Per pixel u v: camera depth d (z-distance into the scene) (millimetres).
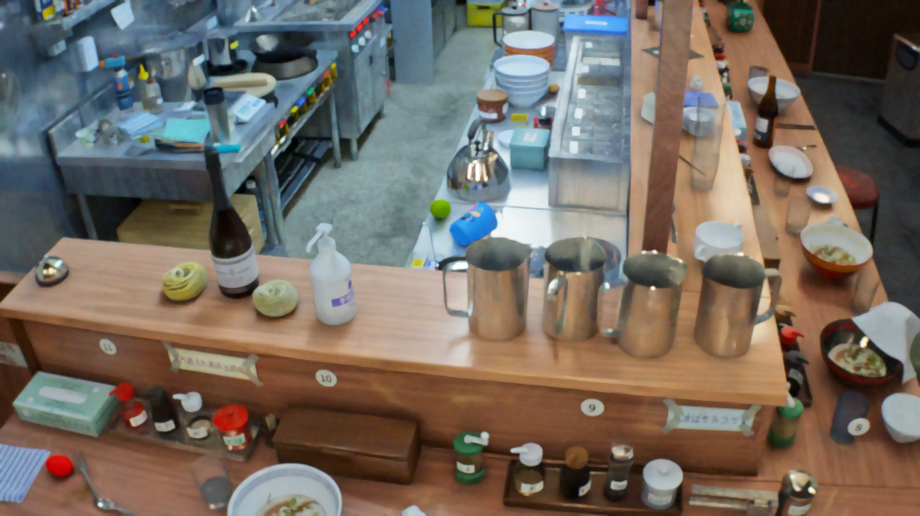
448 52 5815
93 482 1494
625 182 2278
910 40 4293
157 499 1463
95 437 1599
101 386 1661
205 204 3217
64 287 1667
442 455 1559
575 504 1418
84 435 1603
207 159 1458
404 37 5152
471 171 2370
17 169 2642
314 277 1485
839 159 4315
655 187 1398
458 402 1503
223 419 1546
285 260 1728
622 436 1476
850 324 1718
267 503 1413
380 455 1458
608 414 1451
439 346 1480
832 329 1713
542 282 1635
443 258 2128
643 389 1382
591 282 1404
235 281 1580
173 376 1628
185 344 1564
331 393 1557
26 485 1471
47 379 1678
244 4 4119
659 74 1280
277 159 4045
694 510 1415
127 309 1595
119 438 1598
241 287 1592
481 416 1513
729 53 3411
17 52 2555
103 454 1559
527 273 1450
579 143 2360
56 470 1478
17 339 1660
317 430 1509
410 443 1478
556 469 1511
